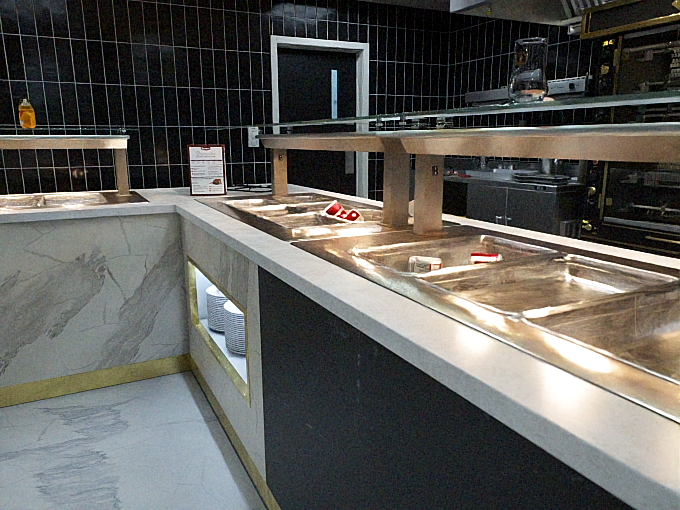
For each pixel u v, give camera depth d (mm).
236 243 1689
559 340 821
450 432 802
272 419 1608
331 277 1215
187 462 2032
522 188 3681
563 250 1471
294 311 1344
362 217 2122
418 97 5222
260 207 2438
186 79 4224
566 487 612
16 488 1893
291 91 4739
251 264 1637
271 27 4446
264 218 2077
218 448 2122
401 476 947
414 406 884
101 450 2116
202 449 2116
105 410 2427
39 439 2198
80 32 3841
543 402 638
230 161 4508
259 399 1712
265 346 1595
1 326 2394
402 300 1040
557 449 591
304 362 1318
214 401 2379
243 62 4398
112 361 2643
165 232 2636
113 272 2563
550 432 597
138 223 2571
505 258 1619
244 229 1868
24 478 1948
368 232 1771
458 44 5135
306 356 1302
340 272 1260
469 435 762
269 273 1491
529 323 888
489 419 719
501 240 1635
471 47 4980
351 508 1155
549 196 3484
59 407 2458
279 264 1349
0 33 3636
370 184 5169
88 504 1805
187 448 2124
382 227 1869
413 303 1021
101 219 2493
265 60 4476
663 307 1085
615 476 528
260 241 1648
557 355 765
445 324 905
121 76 4013
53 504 1808
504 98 4026
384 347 954
